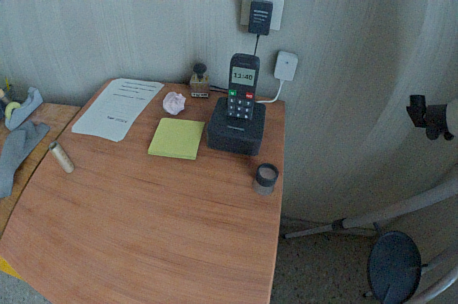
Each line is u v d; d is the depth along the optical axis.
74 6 0.407
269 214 0.331
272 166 0.341
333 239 1.021
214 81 0.540
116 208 0.324
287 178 0.784
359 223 0.498
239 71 0.331
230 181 0.367
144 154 0.395
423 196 0.298
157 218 0.319
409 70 0.362
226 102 0.427
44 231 0.280
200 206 0.336
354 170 0.669
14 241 0.254
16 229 0.269
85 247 0.277
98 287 0.242
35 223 0.286
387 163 0.603
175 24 0.436
